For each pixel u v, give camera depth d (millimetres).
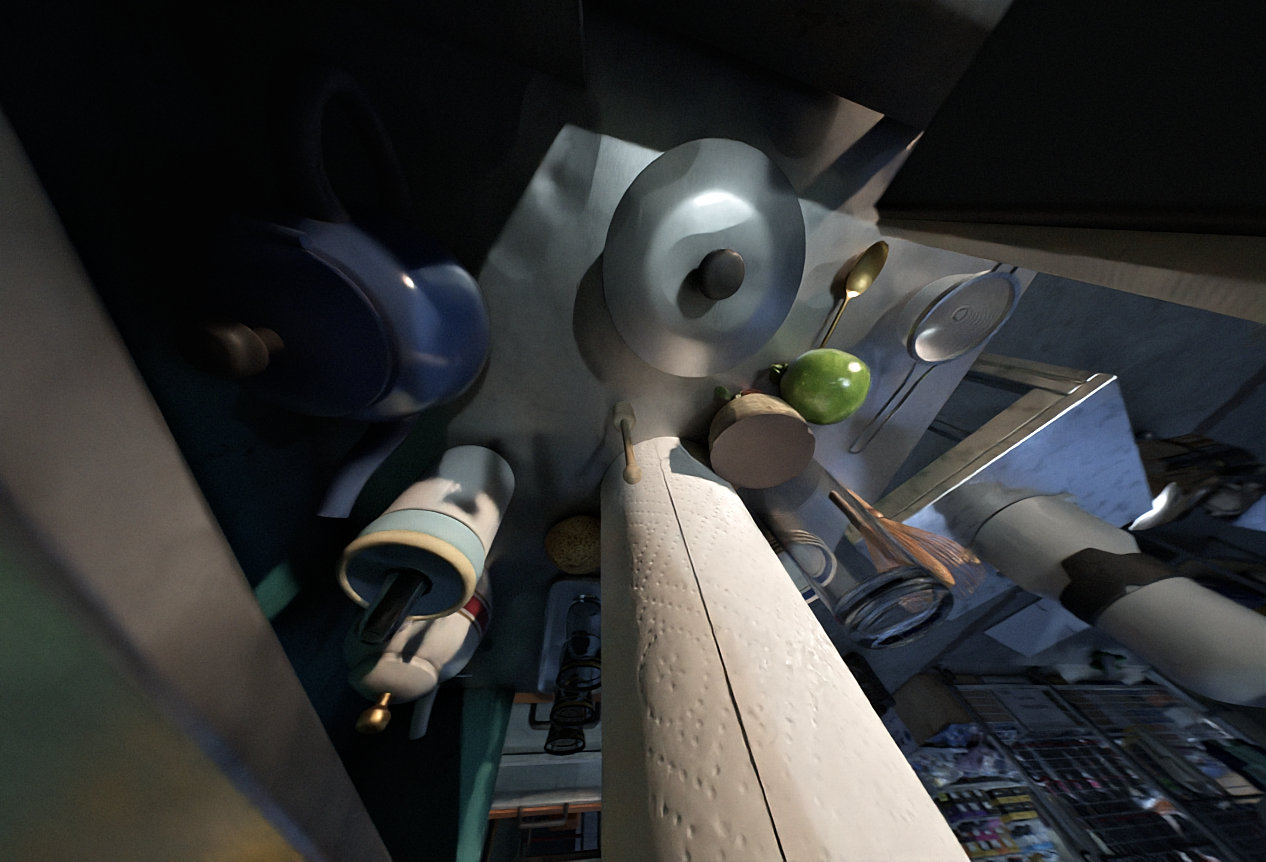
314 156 117
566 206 205
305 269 117
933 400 303
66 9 121
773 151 202
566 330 241
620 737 120
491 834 2351
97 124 132
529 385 258
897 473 1496
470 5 139
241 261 112
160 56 147
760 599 145
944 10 121
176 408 171
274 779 51
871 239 231
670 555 170
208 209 172
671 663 125
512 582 366
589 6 166
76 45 124
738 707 106
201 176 167
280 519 243
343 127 178
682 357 188
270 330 119
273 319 118
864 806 88
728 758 97
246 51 162
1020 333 1213
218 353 102
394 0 147
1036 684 2868
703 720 106
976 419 1389
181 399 173
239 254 112
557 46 151
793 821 84
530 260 217
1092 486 494
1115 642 2636
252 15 157
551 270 221
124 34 136
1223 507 1134
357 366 133
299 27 160
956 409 1353
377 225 142
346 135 180
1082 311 1194
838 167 209
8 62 111
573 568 314
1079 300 1172
